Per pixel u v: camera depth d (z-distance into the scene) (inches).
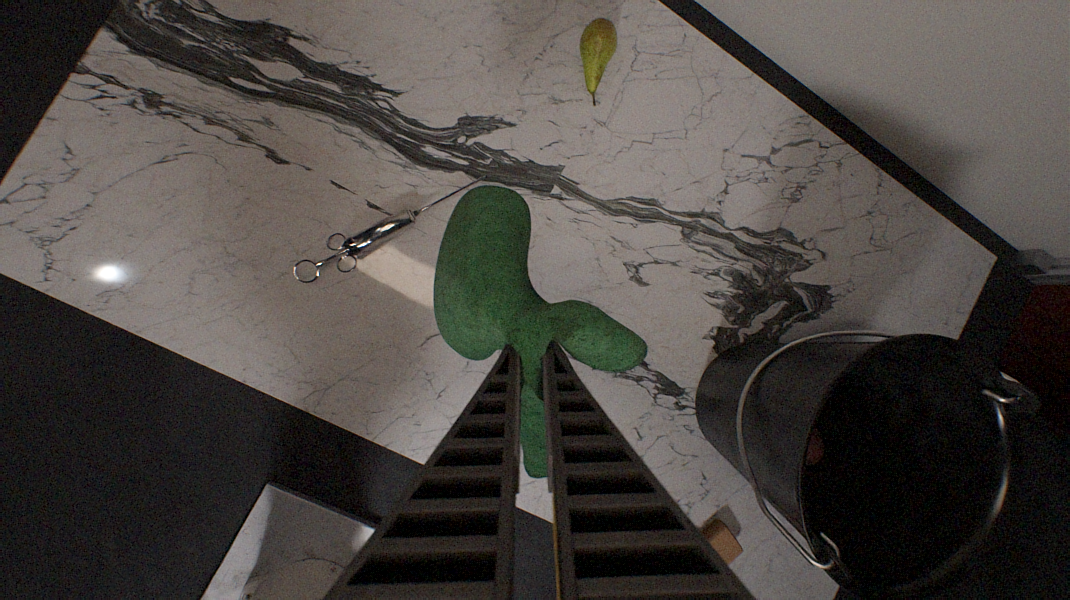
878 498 21.00
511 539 3.02
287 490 21.65
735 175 26.00
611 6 24.13
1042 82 19.83
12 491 19.73
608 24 21.81
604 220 24.53
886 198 28.14
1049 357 48.72
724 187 25.89
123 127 19.93
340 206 21.84
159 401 20.73
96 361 20.17
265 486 21.29
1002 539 70.88
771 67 26.30
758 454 18.77
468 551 2.84
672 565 3.06
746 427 19.87
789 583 27.85
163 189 20.33
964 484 18.69
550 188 23.86
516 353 4.87
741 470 21.37
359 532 22.19
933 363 18.27
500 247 6.97
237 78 20.74
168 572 21.08
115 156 19.91
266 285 21.33
